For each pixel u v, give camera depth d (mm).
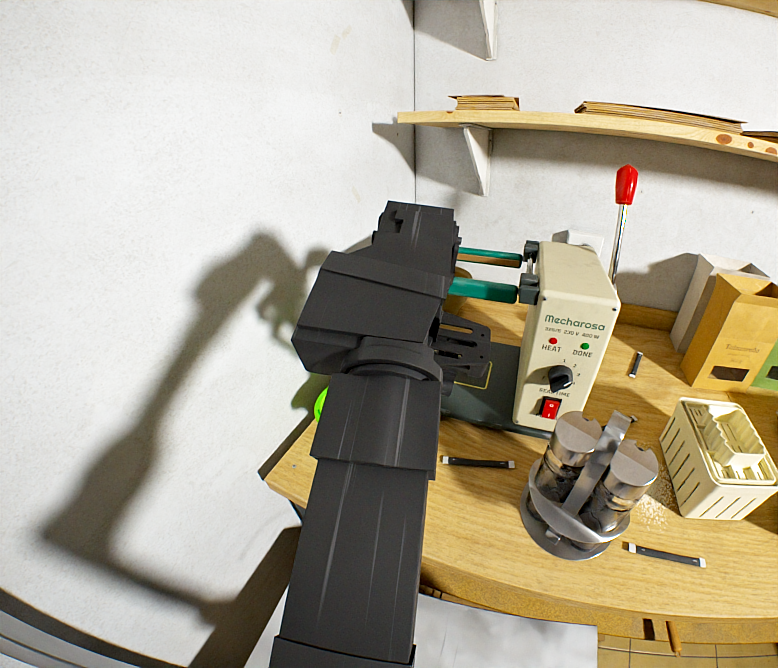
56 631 132
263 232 398
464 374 595
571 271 425
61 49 143
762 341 475
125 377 247
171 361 296
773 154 337
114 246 227
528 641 315
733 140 357
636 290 755
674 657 563
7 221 141
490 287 429
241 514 405
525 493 400
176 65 240
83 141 183
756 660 450
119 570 218
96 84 179
